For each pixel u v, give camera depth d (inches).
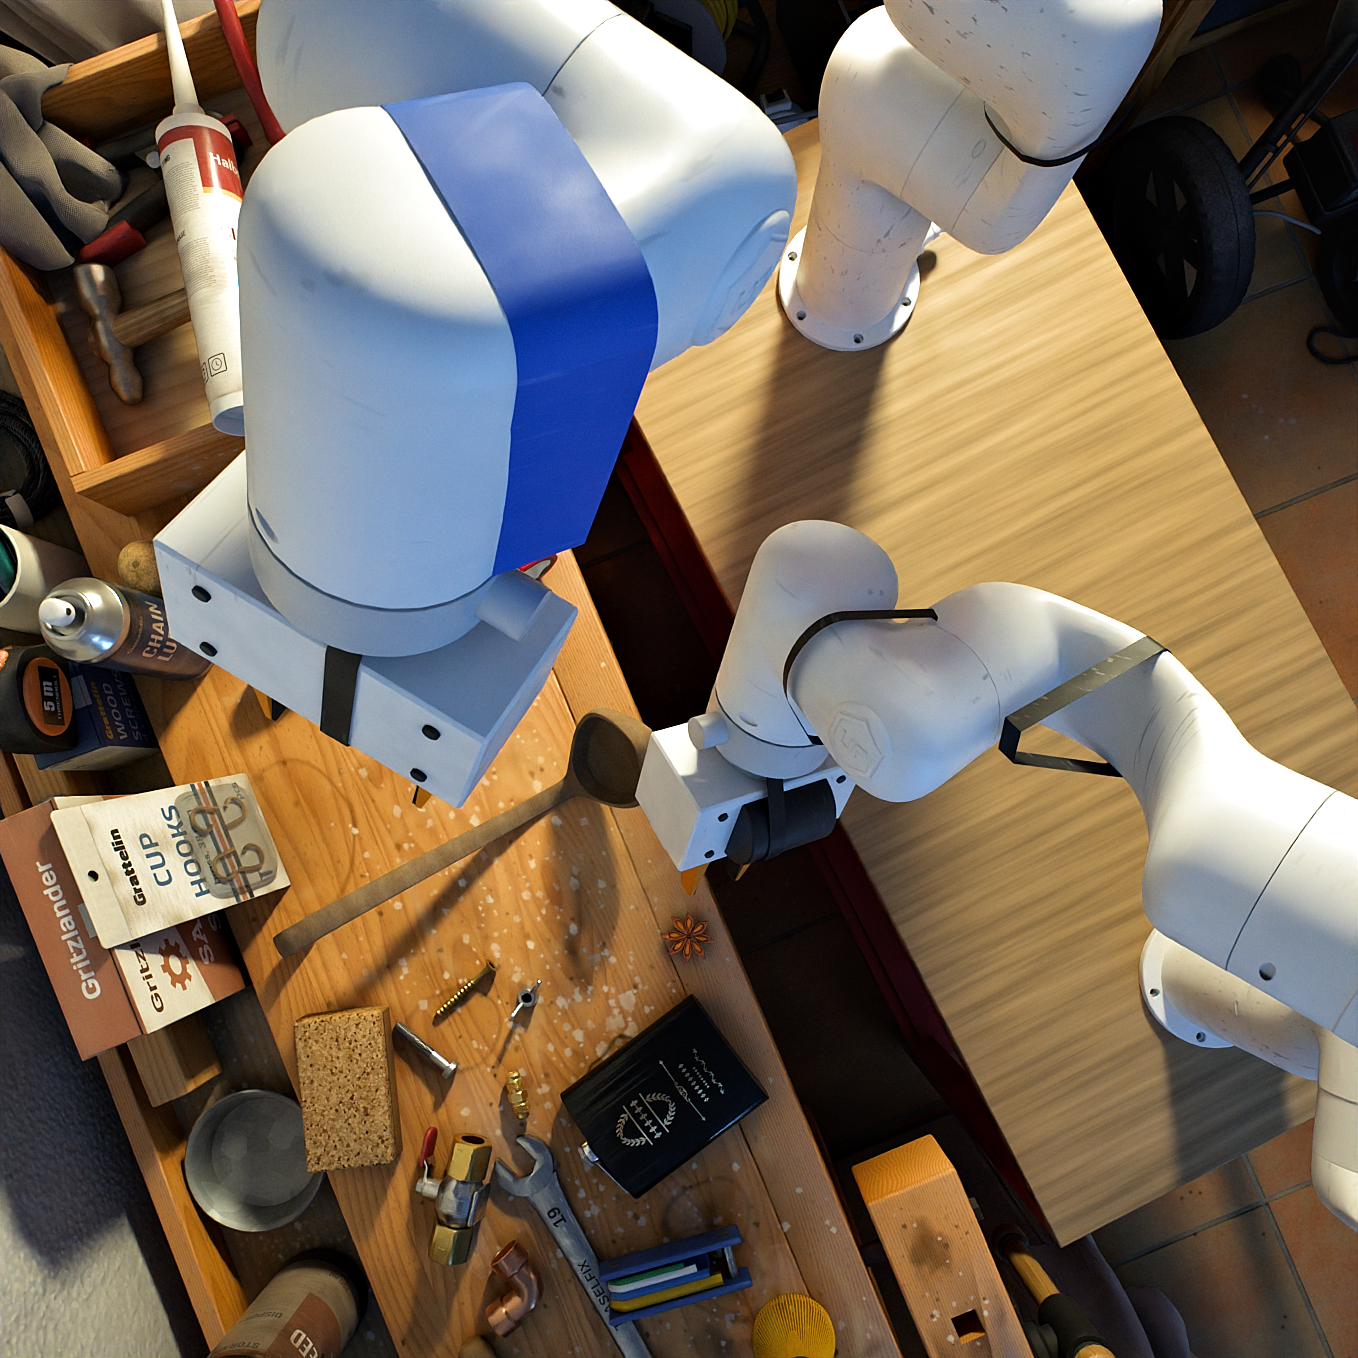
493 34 10.03
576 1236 31.62
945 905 38.09
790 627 20.79
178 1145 33.31
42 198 31.52
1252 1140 37.74
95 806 27.62
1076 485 38.79
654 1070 31.10
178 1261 31.94
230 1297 32.78
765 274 11.60
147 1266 32.60
